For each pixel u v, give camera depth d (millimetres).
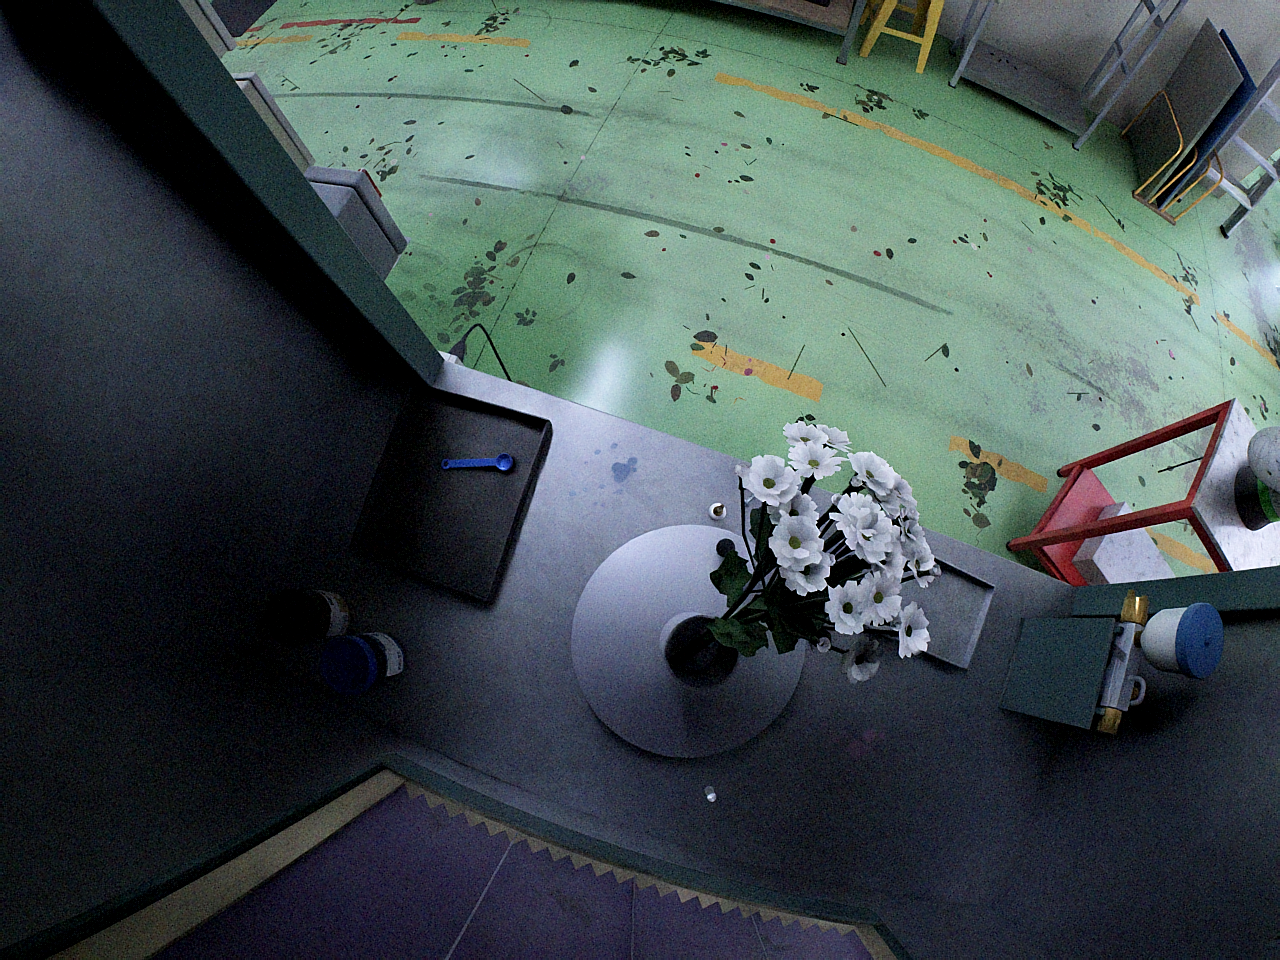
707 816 660
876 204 1842
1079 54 1755
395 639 702
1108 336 1713
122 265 343
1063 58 1832
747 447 1658
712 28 2088
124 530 432
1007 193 1859
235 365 529
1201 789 364
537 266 1812
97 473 384
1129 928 356
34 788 220
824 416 1671
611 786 673
